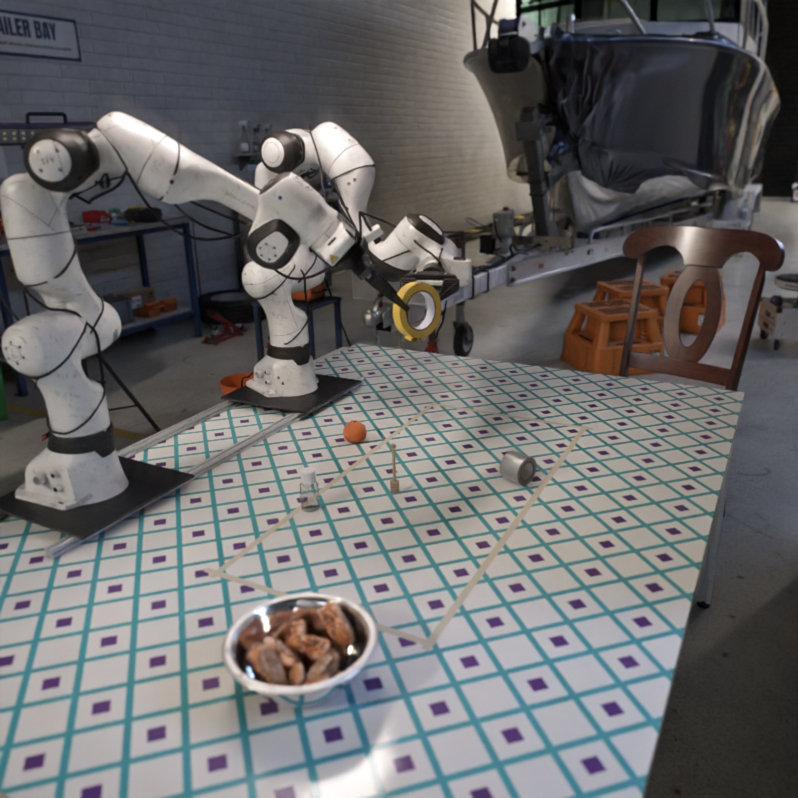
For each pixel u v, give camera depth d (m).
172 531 1.406
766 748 1.768
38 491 1.494
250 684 0.899
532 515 1.435
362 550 1.326
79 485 1.448
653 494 1.508
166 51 5.645
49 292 1.381
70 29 4.902
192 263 5.428
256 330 3.893
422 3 9.005
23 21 4.611
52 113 2.738
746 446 3.458
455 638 1.088
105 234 4.679
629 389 2.127
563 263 5.629
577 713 0.943
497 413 1.965
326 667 0.940
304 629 1.036
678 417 1.911
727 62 5.755
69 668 1.044
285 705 0.935
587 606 1.155
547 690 0.983
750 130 7.303
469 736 0.910
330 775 0.859
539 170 5.320
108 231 4.696
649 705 0.953
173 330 5.829
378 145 8.572
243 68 6.414
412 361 2.439
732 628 2.197
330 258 1.330
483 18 10.620
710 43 5.383
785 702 1.909
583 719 0.933
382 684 1.000
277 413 2.001
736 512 2.863
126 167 1.286
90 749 0.903
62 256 1.342
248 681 0.903
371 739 0.909
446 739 0.906
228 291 6.350
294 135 1.783
